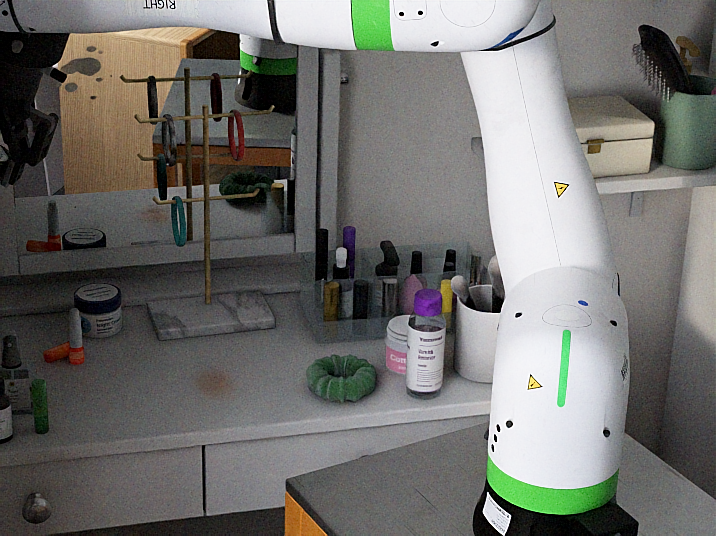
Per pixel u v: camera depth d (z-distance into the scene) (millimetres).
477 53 1594
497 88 1603
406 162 2280
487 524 1618
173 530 2448
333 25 1396
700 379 2426
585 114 2167
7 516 1867
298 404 1936
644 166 2170
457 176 2310
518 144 1624
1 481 1844
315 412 1920
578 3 2241
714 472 2406
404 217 2317
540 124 1616
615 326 1578
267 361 2032
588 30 2263
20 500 1862
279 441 1918
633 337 2513
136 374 1991
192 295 2178
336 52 2109
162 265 2251
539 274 1649
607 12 2259
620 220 2413
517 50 1581
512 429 1552
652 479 1751
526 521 1581
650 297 2488
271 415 1910
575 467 1546
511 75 1592
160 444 1863
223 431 1878
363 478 1736
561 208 1641
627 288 2470
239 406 1927
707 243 2366
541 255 1658
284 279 2221
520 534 1587
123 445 1851
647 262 2459
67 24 1447
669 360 2550
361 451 1955
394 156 2271
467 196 2329
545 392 1513
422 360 1930
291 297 2202
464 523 1663
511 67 1588
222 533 2474
